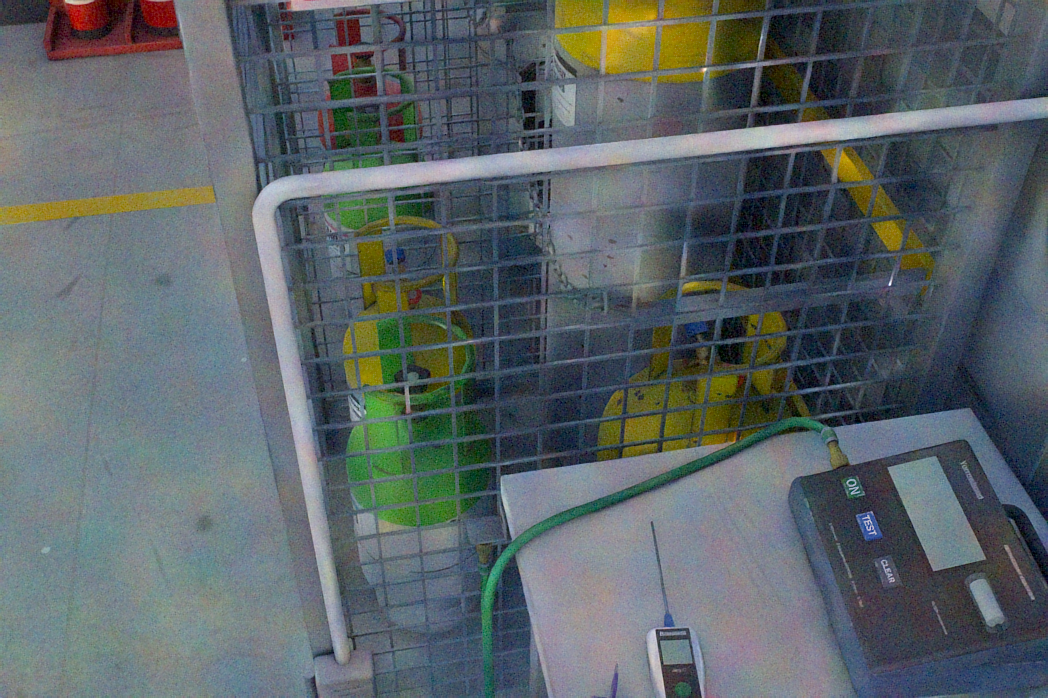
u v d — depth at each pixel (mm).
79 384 2454
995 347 1364
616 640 1127
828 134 1090
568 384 2006
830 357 1363
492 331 2588
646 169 1130
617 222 1720
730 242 1214
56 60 3452
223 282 2705
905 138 1162
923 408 1432
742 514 1243
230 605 2052
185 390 2444
